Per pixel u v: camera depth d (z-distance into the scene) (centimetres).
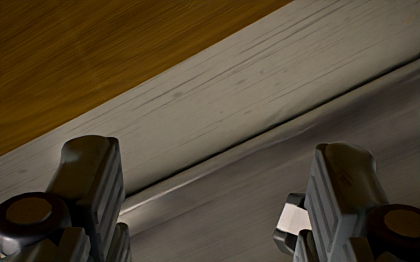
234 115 31.7
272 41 24.6
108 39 17.5
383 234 9.4
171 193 36.8
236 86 27.8
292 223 35.1
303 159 41.9
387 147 40.1
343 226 10.2
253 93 29.6
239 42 23.5
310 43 26.3
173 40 19.0
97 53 18.0
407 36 30.3
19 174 28.4
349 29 26.5
